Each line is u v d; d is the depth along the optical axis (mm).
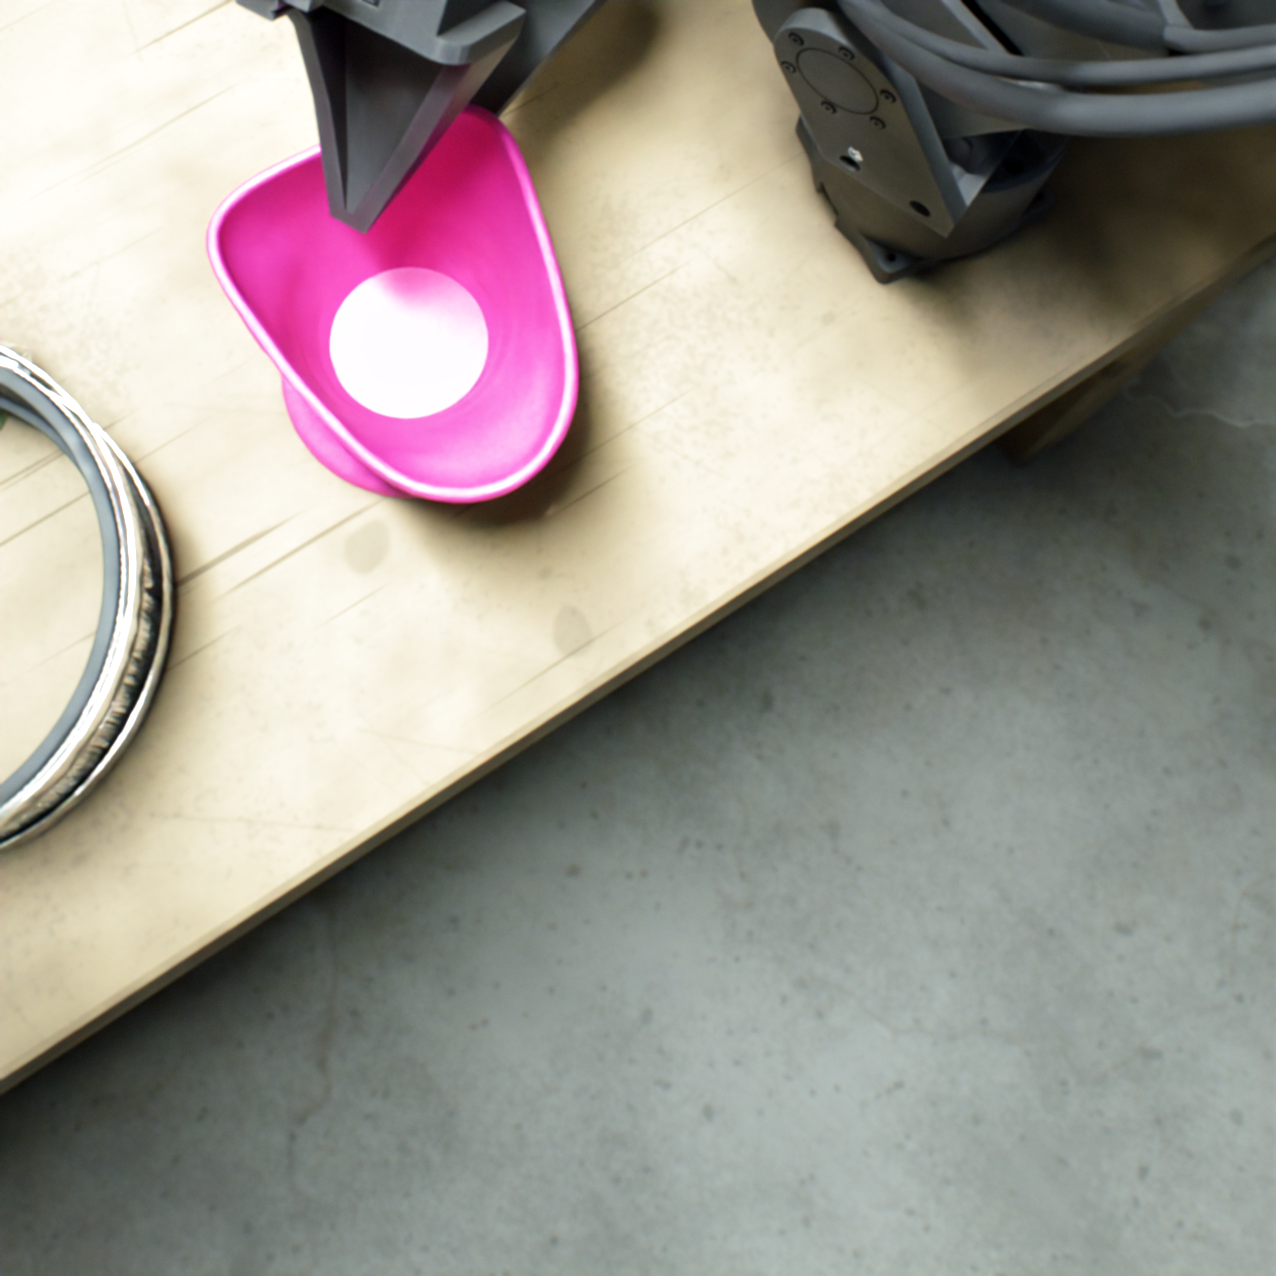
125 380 501
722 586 478
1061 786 1312
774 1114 1231
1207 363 1435
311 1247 1202
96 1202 1212
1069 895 1284
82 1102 1236
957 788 1312
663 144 528
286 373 409
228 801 458
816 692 1338
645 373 501
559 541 483
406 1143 1225
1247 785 1312
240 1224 1207
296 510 486
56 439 458
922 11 393
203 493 488
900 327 506
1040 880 1288
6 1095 1237
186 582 479
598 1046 1248
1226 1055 1244
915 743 1324
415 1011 1257
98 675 412
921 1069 1242
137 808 457
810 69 424
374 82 417
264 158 526
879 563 1375
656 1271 1196
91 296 510
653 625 474
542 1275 1195
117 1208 1211
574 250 515
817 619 1359
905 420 495
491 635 474
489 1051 1247
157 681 463
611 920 1279
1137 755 1320
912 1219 1207
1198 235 516
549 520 485
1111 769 1317
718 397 498
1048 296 509
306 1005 1258
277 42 541
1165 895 1284
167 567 468
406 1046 1248
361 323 481
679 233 517
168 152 527
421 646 473
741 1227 1205
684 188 522
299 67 538
